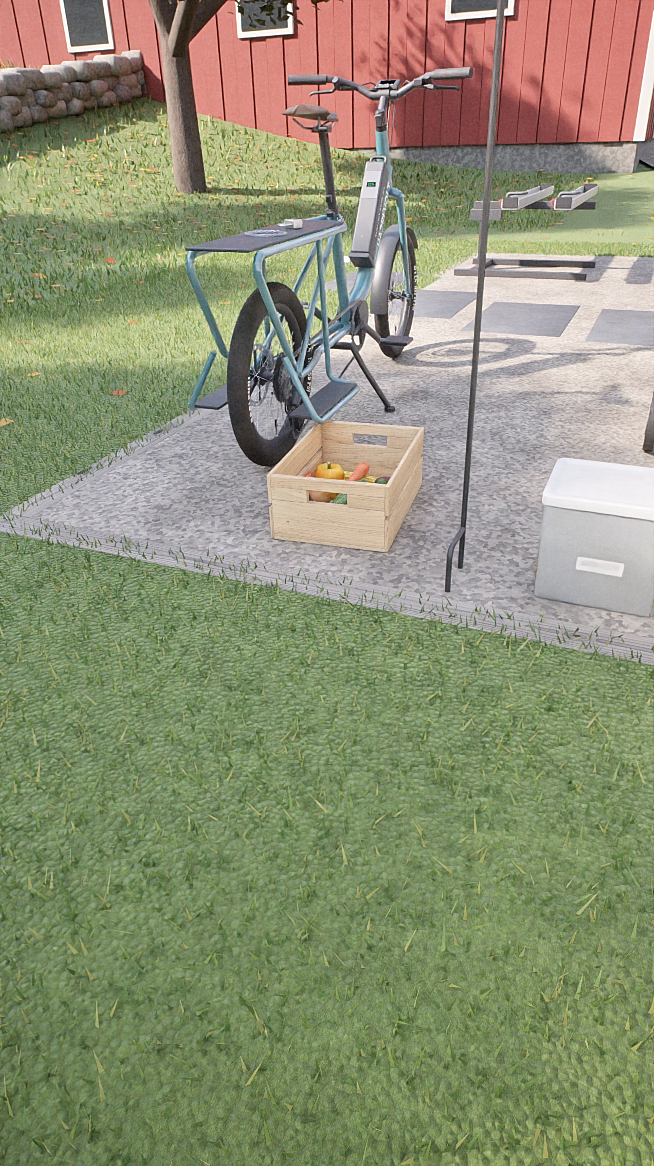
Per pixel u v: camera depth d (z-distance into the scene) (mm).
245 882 1007
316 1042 826
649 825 1071
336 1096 779
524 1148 735
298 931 942
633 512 1418
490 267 5555
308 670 1404
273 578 1696
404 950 917
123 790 1156
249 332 1940
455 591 1630
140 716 1304
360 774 1172
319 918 957
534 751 1198
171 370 3281
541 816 1091
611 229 7488
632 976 881
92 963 913
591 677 1365
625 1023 835
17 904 986
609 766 1173
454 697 1326
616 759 1185
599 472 1571
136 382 3108
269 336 2240
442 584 1657
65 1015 859
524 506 1991
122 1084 794
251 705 1310
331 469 1990
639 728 1245
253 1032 837
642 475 1551
